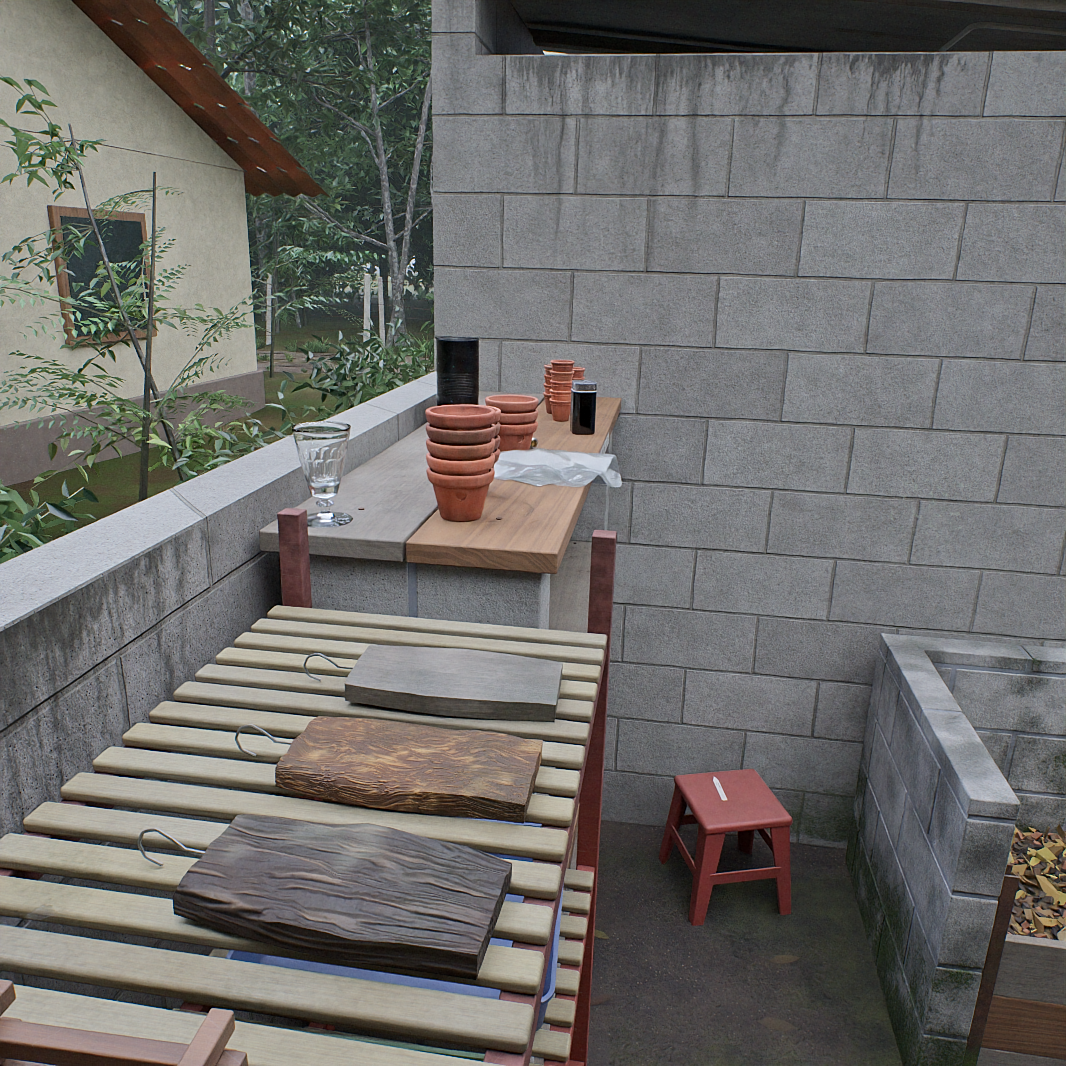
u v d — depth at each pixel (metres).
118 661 0.971
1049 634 2.560
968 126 2.216
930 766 2.048
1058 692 2.455
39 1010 0.539
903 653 2.450
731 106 2.288
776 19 2.728
